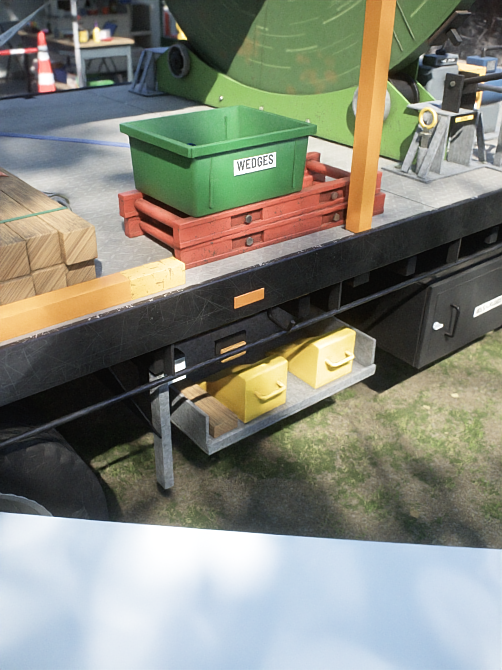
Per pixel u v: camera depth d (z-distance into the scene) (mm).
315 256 1654
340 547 1169
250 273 1536
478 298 2451
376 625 1031
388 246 1830
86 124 2834
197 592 1081
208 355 2250
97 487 1611
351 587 1094
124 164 2307
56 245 1370
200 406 1983
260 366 1968
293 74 2712
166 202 1582
